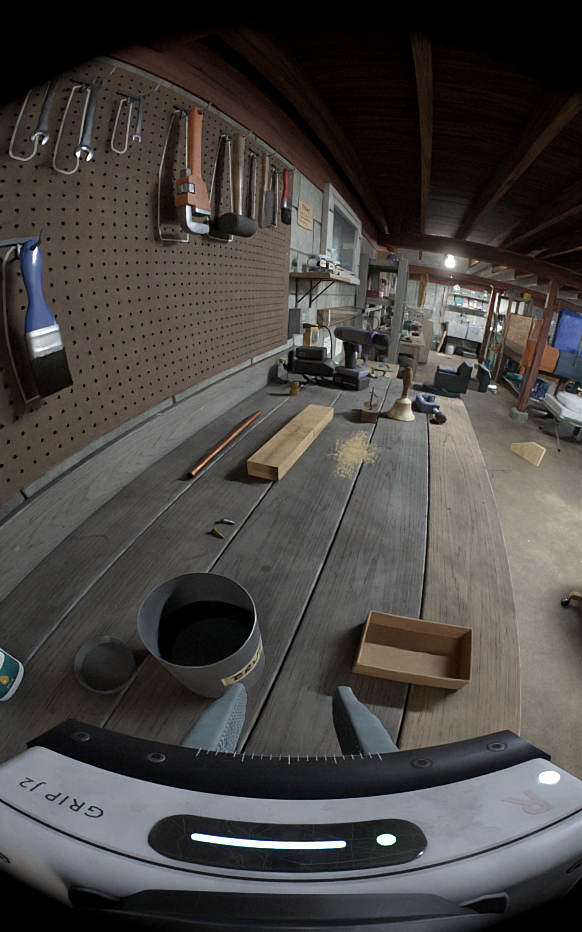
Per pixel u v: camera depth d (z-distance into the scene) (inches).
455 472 25.72
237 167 17.07
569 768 22.86
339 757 2.08
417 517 20.73
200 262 21.80
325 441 29.20
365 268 80.57
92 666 10.81
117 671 10.89
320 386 43.17
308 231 41.94
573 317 165.23
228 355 31.46
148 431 23.42
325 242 48.11
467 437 31.84
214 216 20.36
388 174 50.17
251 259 28.74
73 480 17.32
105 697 9.81
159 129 9.65
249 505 21.20
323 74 12.85
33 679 9.49
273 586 15.84
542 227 48.10
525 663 40.96
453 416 36.73
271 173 24.05
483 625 13.71
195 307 23.76
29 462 13.80
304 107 18.16
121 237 13.68
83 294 13.46
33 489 15.24
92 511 19.43
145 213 14.13
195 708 10.17
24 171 5.24
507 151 24.75
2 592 12.59
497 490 83.87
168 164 12.76
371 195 62.18
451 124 21.63
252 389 39.24
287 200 26.70
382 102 19.03
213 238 21.77
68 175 7.59
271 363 42.51
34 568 14.97
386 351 185.69
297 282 44.28
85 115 4.84
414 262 219.86
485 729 9.17
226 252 24.36
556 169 24.01
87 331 14.94
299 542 18.56
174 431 26.68
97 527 18.50
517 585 55.55
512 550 63.96
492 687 10.83
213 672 8.48
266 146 21.56
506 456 101.93
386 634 13.49
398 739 9.46
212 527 19.27
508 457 101.42
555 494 83.36
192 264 21.04
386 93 16.33
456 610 14.59
